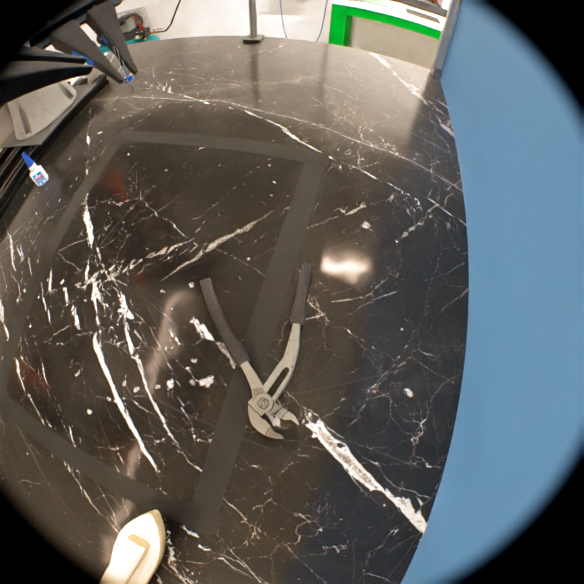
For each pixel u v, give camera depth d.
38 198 0.564
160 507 0.335
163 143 0.607
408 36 1.755
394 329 0.444
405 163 0.581
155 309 0.457
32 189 0.579
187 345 0.436
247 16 1.945
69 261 0.493
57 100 0.602
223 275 0.480
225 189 0.548
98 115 0.682
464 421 0.358
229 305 0.460
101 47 1.936
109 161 0.594
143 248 0.501
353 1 1.164
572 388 0.173
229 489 0.353
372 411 0.397
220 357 0.429
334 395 0.408
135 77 0.762
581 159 0.189
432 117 0.660
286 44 0.819
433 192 0.551
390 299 0.463
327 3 1.691
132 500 0.336
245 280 0.476
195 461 0.369
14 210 0.556
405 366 0.421
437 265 0.486
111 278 0.479
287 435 0.386
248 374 0.407
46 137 0.598
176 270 0.483
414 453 0.368
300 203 0.533
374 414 0.395
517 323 0.302
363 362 0.425
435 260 0.490
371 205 0.534
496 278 0.380
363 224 0.517
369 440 0.380
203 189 0.549
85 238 0.512
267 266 0.485
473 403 0.352
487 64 0.414
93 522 0.310
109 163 0.592
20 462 0.335
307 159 0.578
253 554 0.310
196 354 0.431
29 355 0.419
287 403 0.404
